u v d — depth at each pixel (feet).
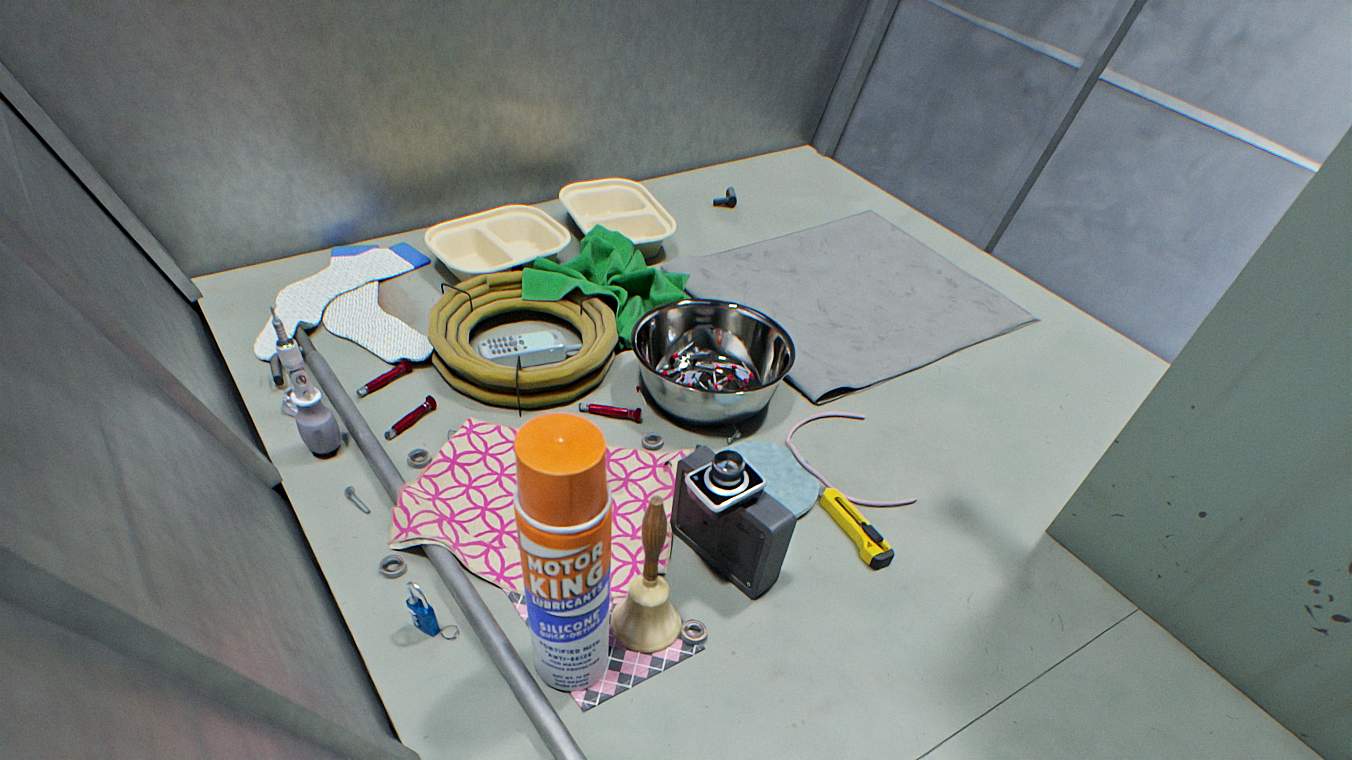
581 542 1.605
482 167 3.618
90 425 1.512
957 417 3.067
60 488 1.249
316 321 3.084
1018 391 3.209
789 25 3.975
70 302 1.842
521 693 2.045
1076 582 2.555
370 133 3.245
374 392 2.892
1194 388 2.076
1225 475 2.101
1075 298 3.698
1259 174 3.058
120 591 1.109
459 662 2.182
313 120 3.094
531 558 1.676
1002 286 3.745
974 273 3.805
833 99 4.462
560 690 2.150
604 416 2.906
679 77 3.844
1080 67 3.419
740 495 2.110
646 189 3.783
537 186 3.843
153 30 2.635
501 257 3.411
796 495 2.650
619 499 2.631
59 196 2.385
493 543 2.464
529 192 3.843
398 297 3.297
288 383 2.887
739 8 3.756
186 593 1.438
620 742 2.064
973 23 3.778
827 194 4.232
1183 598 2.355
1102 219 3.531
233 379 3.120
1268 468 2.003
